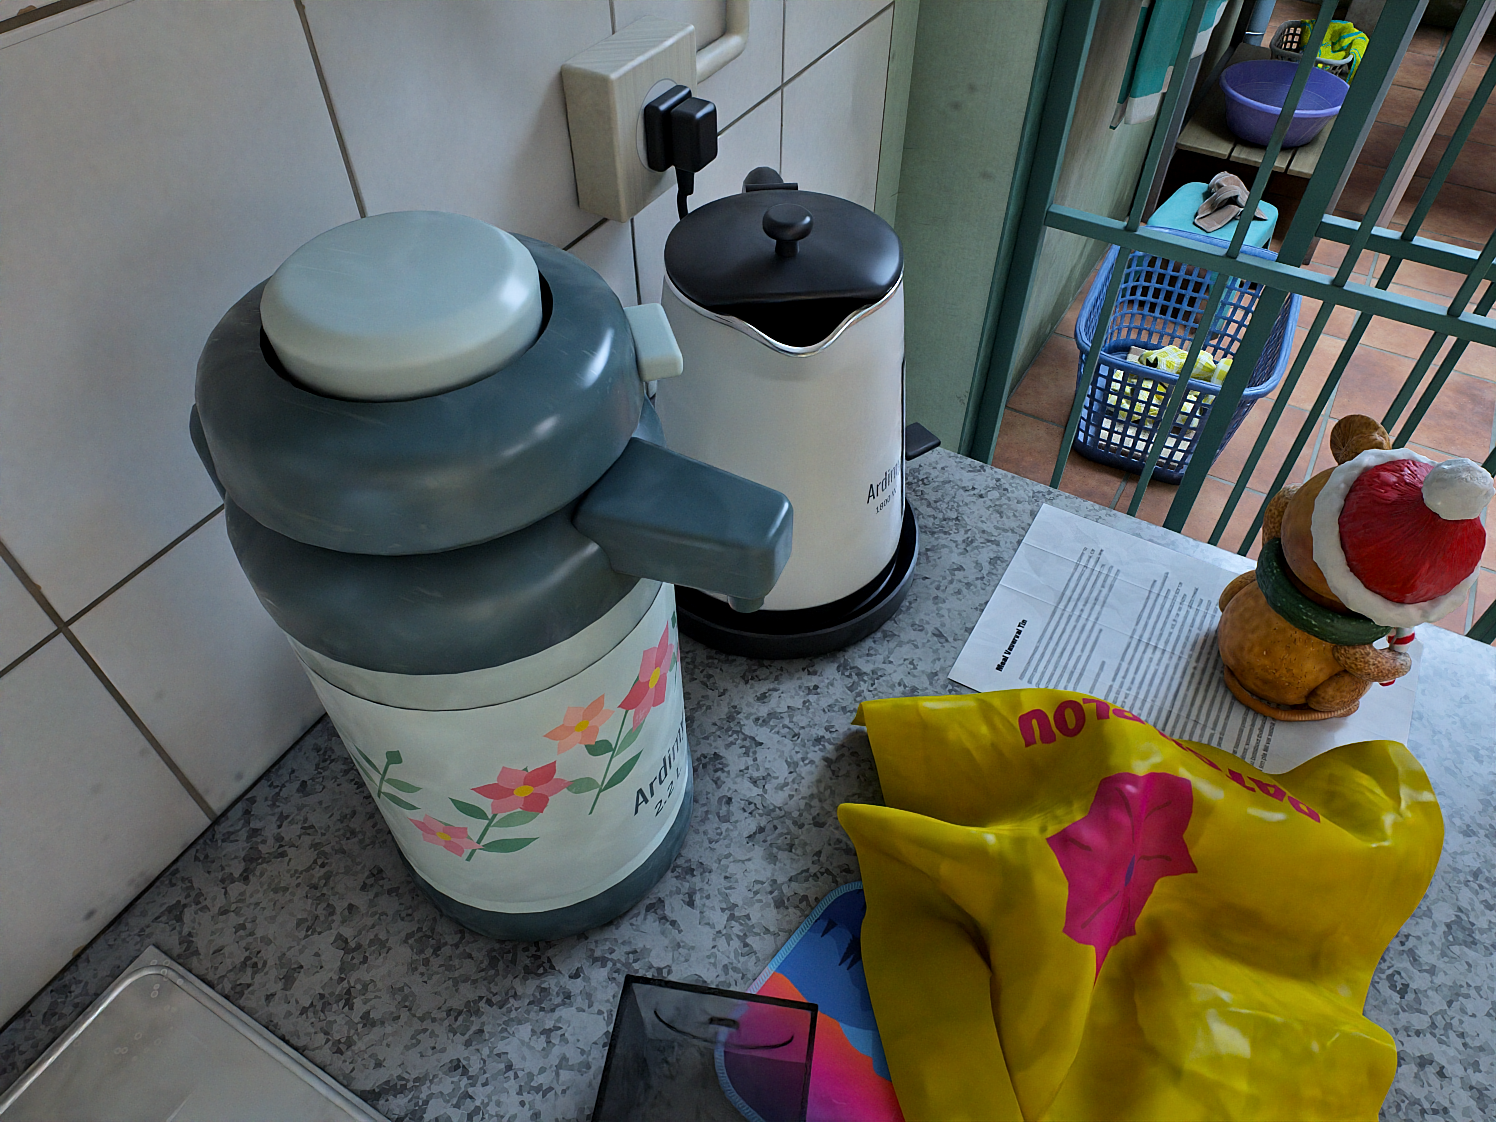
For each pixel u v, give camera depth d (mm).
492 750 364
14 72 324
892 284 483
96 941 488
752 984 473
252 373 296
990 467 717
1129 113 1428
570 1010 467
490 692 341
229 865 514
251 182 410
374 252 305
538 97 537
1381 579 469
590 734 382
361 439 280
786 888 507
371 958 483
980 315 1133
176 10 360
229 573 475
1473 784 548
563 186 582
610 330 318
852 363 488
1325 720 574
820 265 482
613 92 536
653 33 568
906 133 1038
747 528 314
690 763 519
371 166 459
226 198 403
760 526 315
